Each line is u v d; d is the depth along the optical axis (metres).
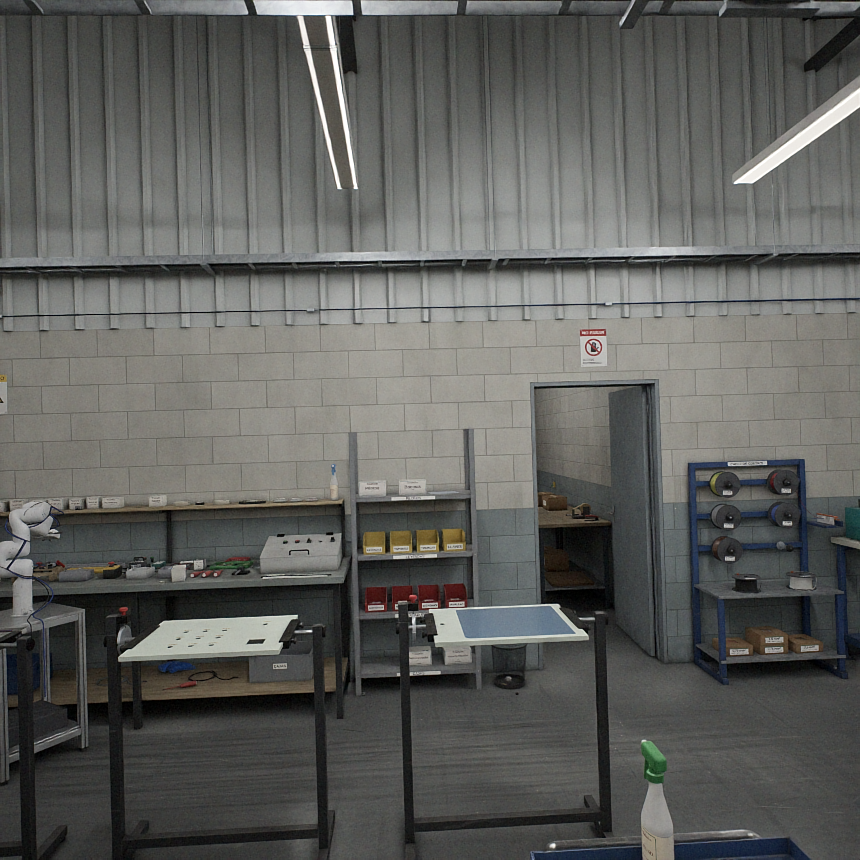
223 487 4.871
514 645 4.964
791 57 5.113
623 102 5.045
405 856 2.808
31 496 4.803
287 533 4.890
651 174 5.031
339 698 4.206
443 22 4.984
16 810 3.257
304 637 4.889
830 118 3.385
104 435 4.833
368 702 4.454
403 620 2.813
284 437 4.896
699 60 5.078
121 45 4.866
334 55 2.695
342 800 3.258
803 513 5.021
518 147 4.984
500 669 4.806
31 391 4.811
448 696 4.515
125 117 4.862
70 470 4.819
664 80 5.063
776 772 3.397
